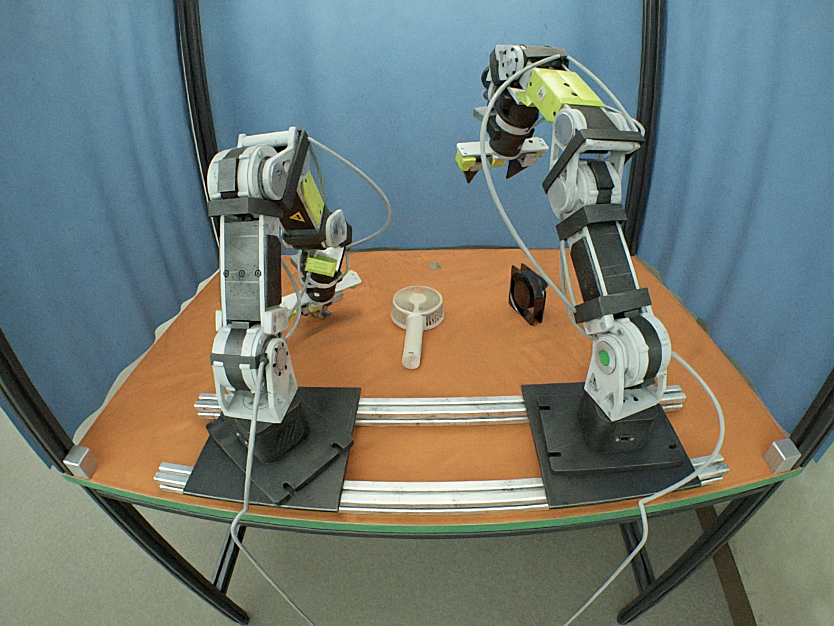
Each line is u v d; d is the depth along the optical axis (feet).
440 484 1.435
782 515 2.269
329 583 3.361
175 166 2.692
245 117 2.924
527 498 1.355
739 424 1.621
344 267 3.301
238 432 1.474
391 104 2.900
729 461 1.450
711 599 2.724
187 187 2.865
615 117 1.268
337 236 1.980
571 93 1.325
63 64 1.374
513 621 2.966
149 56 2.144
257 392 1.191
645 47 2.416
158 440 1.719
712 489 1.349
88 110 1.705
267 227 1.336
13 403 1.184
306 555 3.619
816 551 1.780
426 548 3.698
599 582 3.177
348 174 3.228
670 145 2.626
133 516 1.844
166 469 1.465
